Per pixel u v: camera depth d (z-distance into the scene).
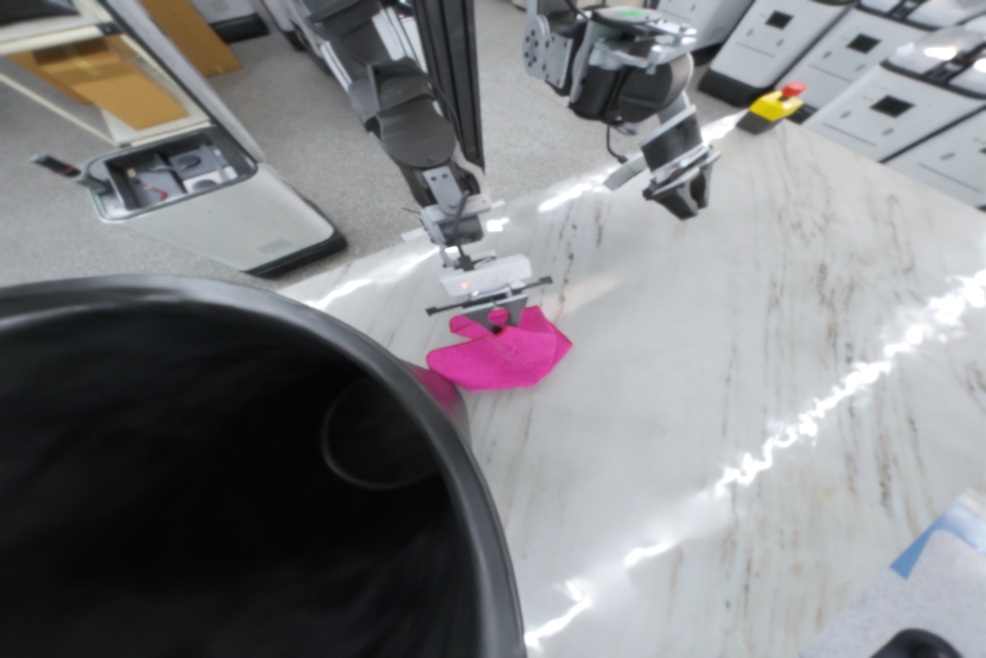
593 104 0.283
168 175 0.848
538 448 0.292
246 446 0.216
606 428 0.300
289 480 0.235
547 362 0.309
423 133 0.186
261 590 0.157
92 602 0.125
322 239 1.163
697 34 1.749
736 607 0.239
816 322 0.352
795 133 0.515
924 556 0.384
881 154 1.217
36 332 0.093
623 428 0.300
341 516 0.226
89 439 0.136
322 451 0.281
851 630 0.356
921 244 0.405
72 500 0.134
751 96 1.718
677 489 0.276
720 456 0.288
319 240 1.159
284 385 0.226
